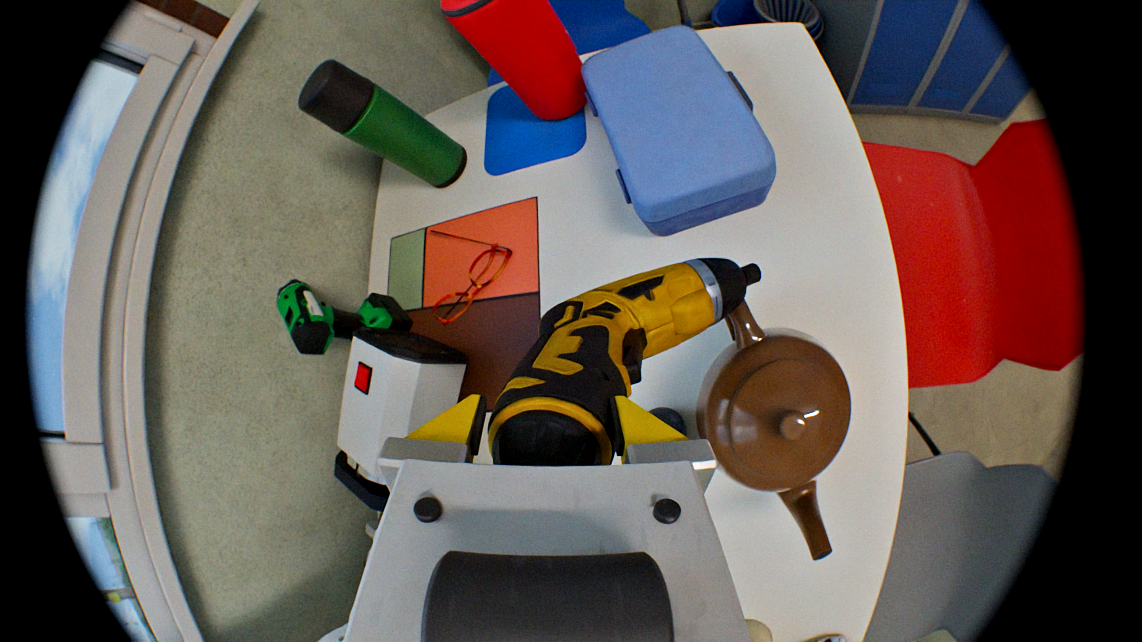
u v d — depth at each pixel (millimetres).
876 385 279
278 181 431
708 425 260
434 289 515
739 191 302
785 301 332
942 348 411
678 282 211
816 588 267
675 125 306
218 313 345
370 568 55
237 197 367
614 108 333
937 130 701
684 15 810
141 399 209
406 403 365
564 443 111
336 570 439
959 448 615
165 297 270
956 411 643
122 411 218
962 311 397
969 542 287
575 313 203
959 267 407
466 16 269
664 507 70
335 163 534
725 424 247
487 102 524
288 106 428
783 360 228
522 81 374
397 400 361
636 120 322
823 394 209
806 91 330
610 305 205
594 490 77
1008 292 303
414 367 365
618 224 415
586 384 131
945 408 667
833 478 286
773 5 811
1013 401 511
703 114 296
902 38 463
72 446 125
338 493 487
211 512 282
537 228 456
